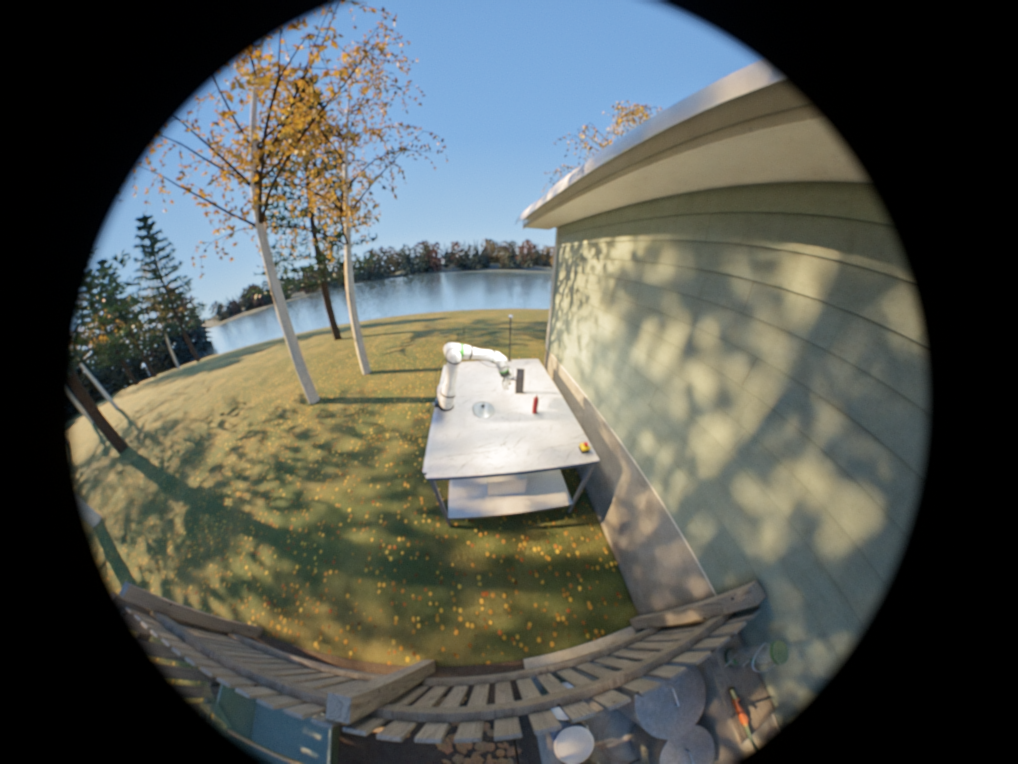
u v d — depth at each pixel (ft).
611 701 1.058
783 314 1.418
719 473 2.548
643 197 2.982
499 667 3.158
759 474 1.857
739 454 2.215
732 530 2.135
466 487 6.926
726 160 1.038
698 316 2.796
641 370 4.500
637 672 1.413
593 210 4.622
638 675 1.377
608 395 5.991
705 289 2.533
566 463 5.014
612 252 4.746
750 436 2.057
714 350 2.601
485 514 6.128
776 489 1.574
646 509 4.320
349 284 12.006
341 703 0.806
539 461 5.086
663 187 2.311
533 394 7.512
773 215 1.114
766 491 1.712
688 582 2.723
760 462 1.866
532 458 5.167
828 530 0.794
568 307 7.952
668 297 3.379
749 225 1.476
